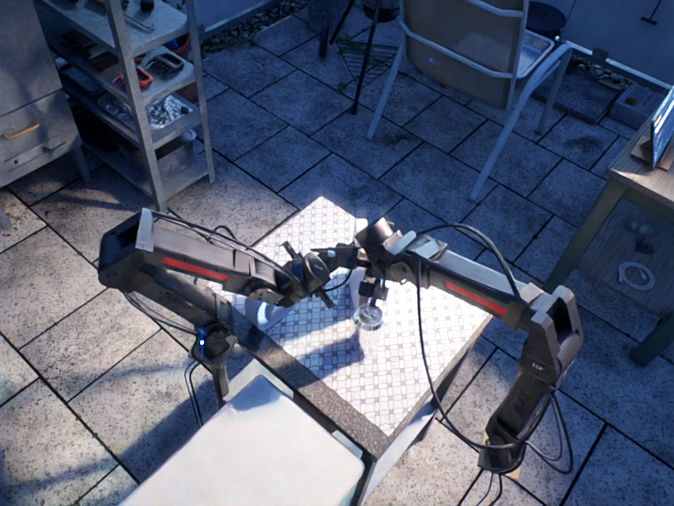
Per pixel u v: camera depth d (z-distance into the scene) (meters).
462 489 1.821
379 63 3.321
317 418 1.545
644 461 1.924
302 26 3.510
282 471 1.093
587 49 3.396
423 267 0.915
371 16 2.855
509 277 0.829
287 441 1.131
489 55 2.236
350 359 1.243
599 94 3.199
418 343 1.281
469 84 2.426
